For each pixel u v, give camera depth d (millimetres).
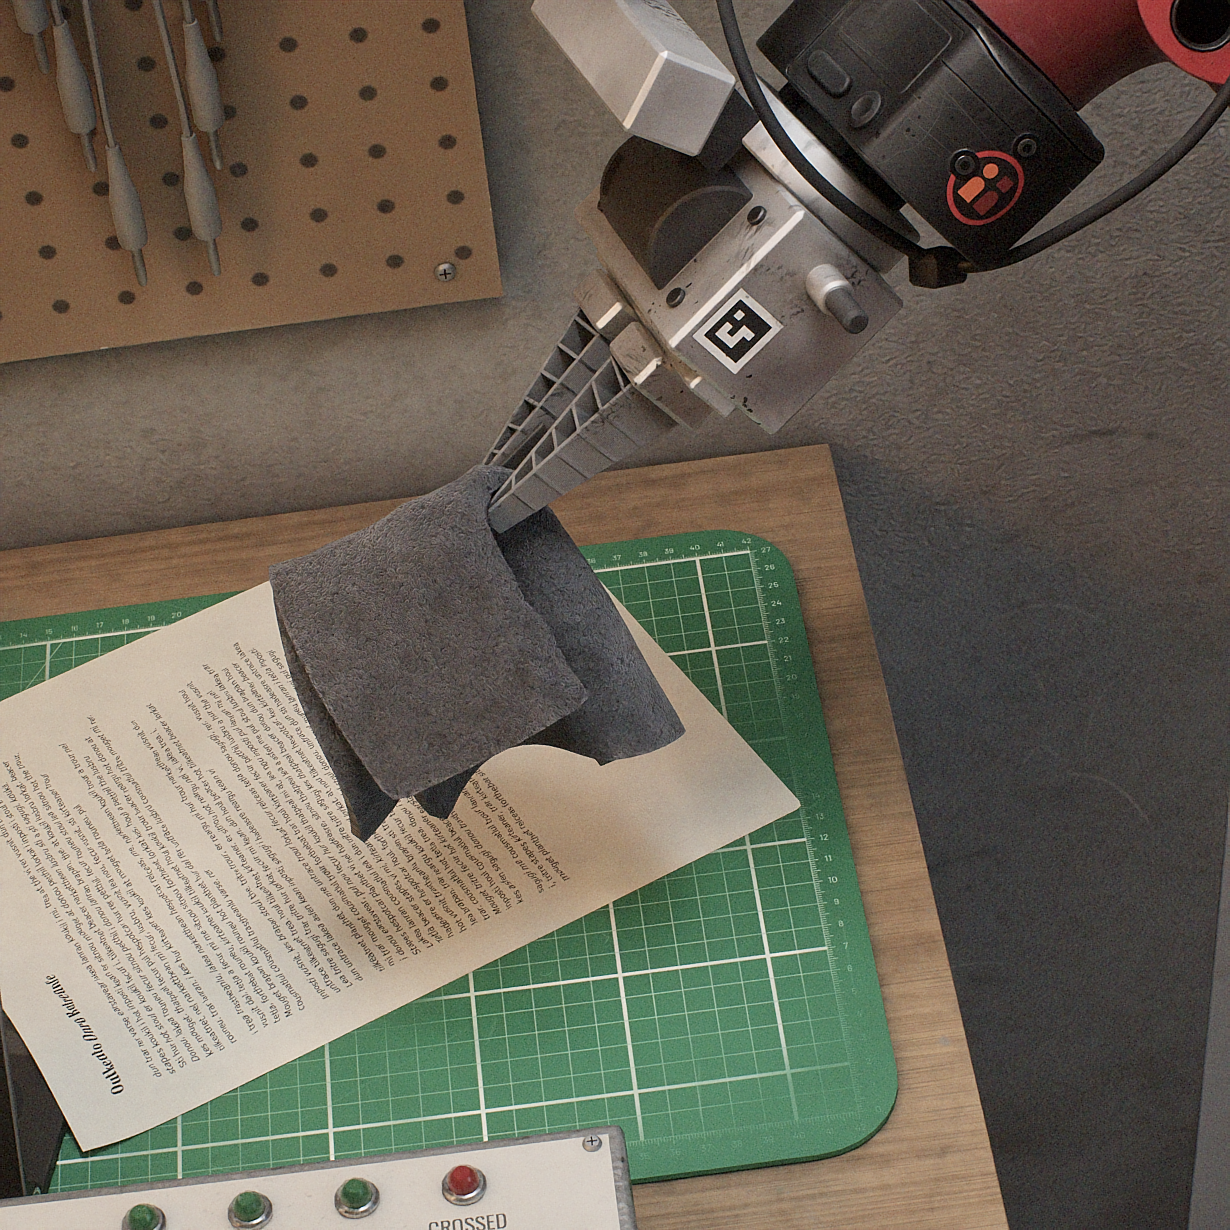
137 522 1236
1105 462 1264
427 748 947
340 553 941
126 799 1124
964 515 1277
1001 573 1302
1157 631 1335
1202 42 933
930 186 849
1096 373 1230
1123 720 1372
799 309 880
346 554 940
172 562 1220
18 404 1189
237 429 1208
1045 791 1399
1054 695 1356
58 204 1111
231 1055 1035
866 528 1277
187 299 1147
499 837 1095
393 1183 920
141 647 1181
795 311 880
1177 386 1239
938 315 1203
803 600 1174
